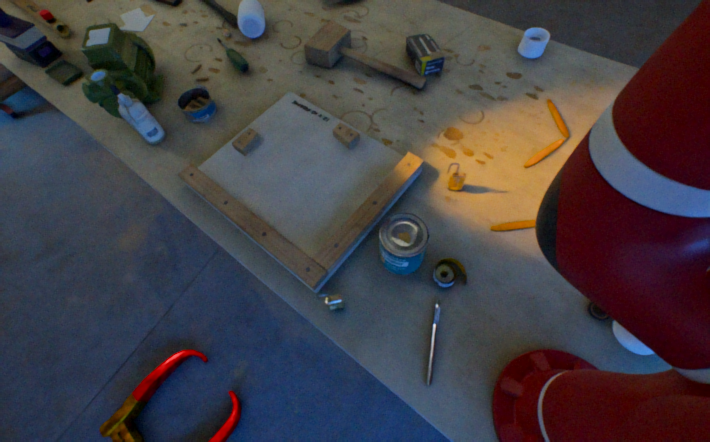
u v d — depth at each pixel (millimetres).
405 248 587
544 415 454
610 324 596
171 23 1124
